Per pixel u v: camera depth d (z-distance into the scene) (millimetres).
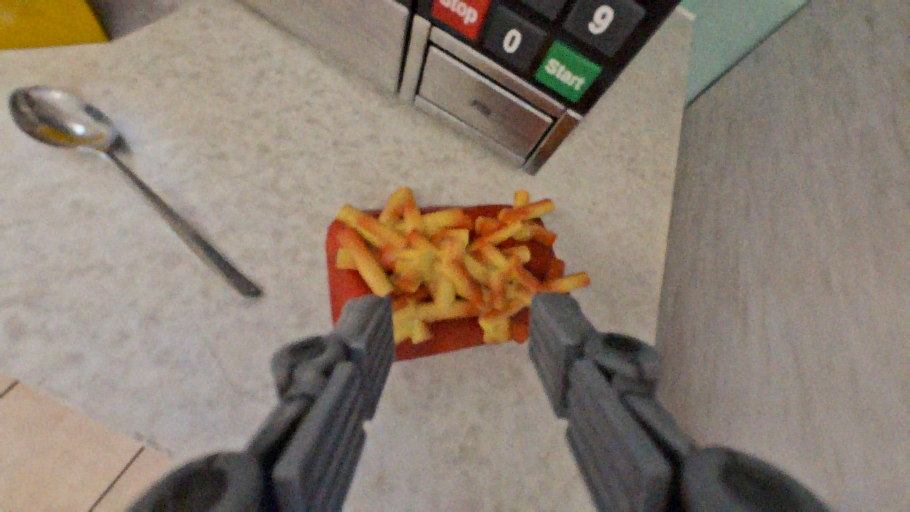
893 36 255
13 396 748
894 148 213
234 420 128
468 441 149
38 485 704
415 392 151
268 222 163
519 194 190
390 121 213
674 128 312
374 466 135
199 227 153
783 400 194
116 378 123
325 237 168
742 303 250
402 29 170
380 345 87
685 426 240
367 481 132
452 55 172
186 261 145
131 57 178
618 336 74
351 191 184
